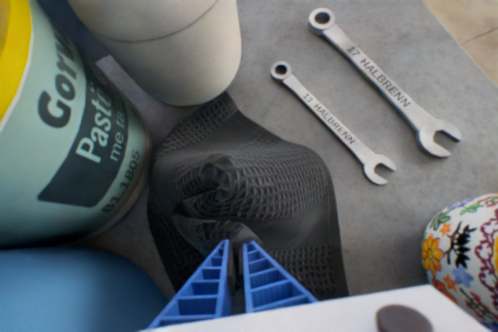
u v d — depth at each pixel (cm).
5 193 14.0
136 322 18.0
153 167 22.5
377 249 23.8
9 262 15.5
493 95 26.7
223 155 14.0
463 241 17.2
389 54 29.0
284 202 17.8
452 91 27.2
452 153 25.5
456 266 17.3
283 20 31.6
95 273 19.3
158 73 20.5
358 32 30.2
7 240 17.3
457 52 28.4
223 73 23.8
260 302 7.9
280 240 20.8
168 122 29.2
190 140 26.1
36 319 12.4
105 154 19.9
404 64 28.5
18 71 12.3
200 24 17.7
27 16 13.3
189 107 29.5
